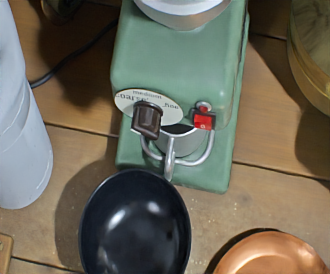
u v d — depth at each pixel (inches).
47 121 37.90
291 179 36.79
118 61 30.52
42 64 38.67
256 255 35.75
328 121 37.49
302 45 33.61
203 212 36.49
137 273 35.41
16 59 28.41
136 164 35.95
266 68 38.29
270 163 37.03
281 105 37.77
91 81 38.36
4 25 26.45
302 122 37.51
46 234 36.41
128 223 35.97
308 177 36.99
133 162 35.96
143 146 36.06
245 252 35.62
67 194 36.89
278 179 36.80
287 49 36.48
